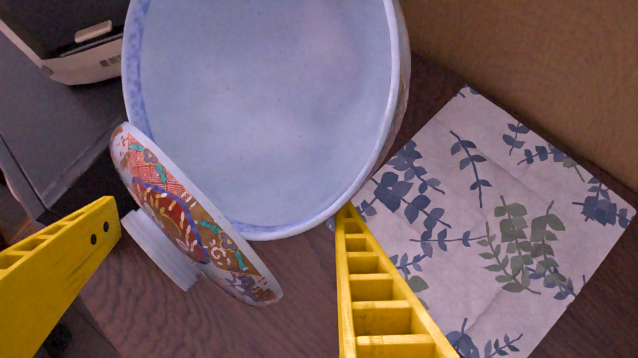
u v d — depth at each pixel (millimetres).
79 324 1238
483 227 372
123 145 130
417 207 390
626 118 316
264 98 166
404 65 99
